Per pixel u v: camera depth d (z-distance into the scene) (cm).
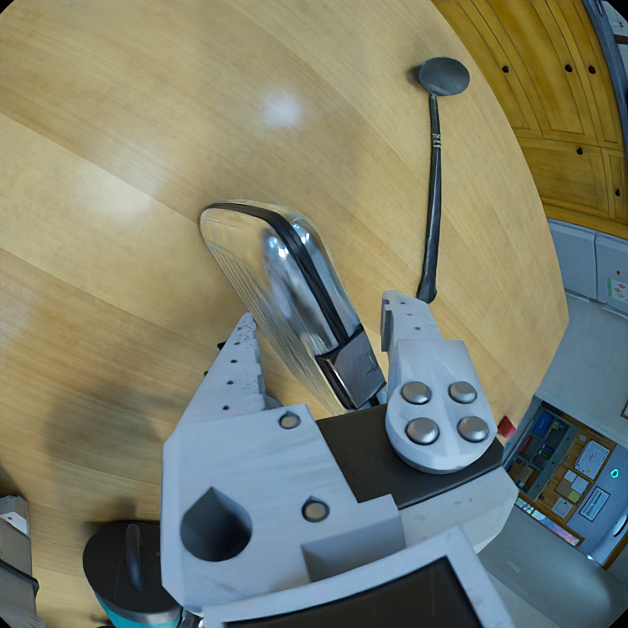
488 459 5.4
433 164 18.5
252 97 12.3
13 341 10.2
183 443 5.7
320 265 8.1
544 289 36.2
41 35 6.0
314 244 7.8
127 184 11.2
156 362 14.4
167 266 13.3
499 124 21.4
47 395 11.8
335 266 8.6
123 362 13.5
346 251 17.8
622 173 92.0
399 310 11.5
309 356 9.6
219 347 10.3
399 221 19.0
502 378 36.8
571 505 322.6
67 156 9.4
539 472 397.0
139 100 10.0
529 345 39.1
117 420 14.1
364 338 9.7
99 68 8.5
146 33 8.7
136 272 12.6
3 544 7.2
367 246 18.4
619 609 60.4
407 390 6.2
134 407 14.4
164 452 6.1
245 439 5.9
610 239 127.4
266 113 13.0
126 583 11.5
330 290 8.5
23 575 6.7
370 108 15.4
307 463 5.4
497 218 24.7
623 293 147.0
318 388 12.5
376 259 19.1
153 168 11.5
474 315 27.3
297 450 5.6
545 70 79.8
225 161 12.9
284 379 18.6
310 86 13.4
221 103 11.8
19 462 11.4
